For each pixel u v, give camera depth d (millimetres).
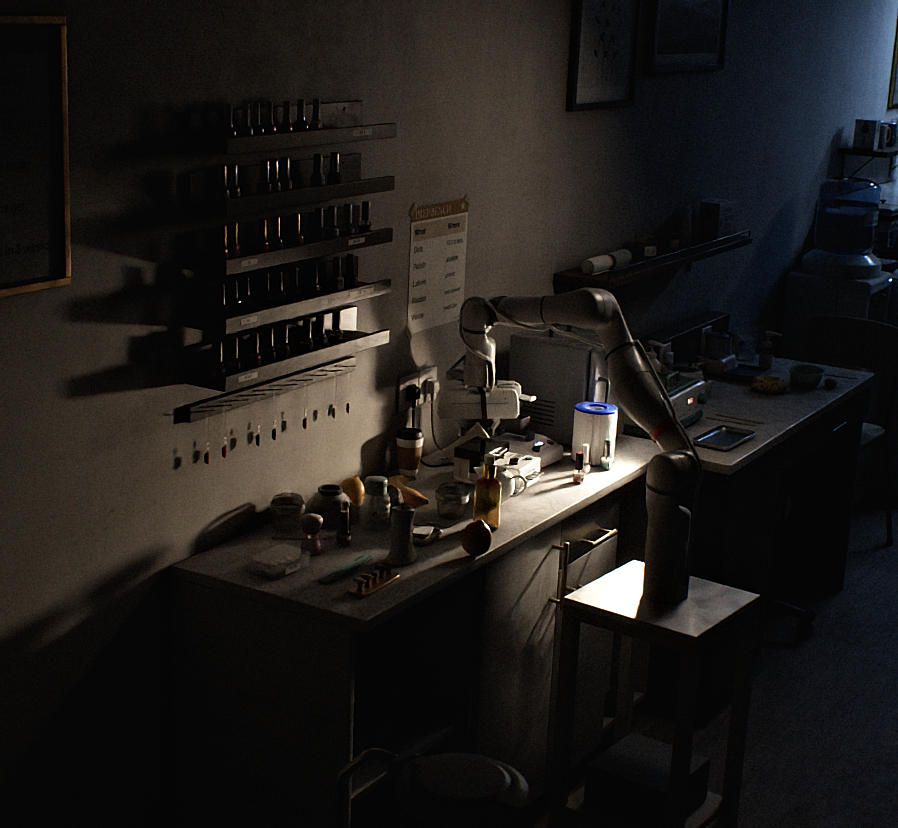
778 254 5918
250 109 3028
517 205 4059
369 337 3373
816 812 3849
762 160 5588
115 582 2945
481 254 3939
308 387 3383
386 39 3409
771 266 5872
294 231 3131
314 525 3132
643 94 4613
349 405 3486
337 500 3329
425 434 3854
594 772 3501
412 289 3680
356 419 3571
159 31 2788
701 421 4442
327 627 2893
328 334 3392
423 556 3177
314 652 2922
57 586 2810
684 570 3387
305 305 3147
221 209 2886
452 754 1739
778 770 4050
